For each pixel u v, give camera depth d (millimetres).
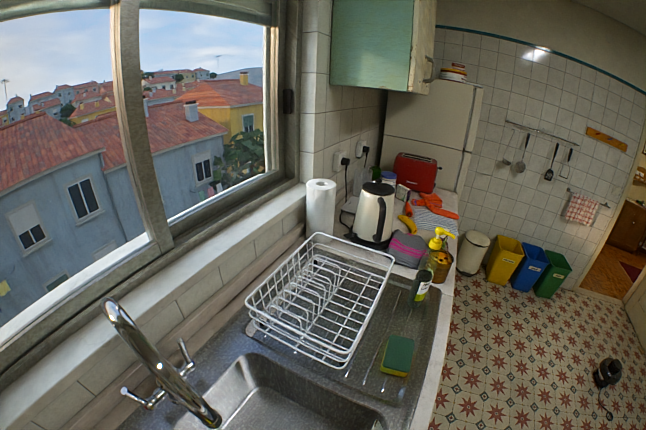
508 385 1133
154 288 471
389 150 1638
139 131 399
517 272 1871
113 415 327
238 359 519
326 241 937
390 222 901
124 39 294
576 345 1251
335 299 711
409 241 927
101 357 321
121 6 255
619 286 1713
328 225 904
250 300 680
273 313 655
